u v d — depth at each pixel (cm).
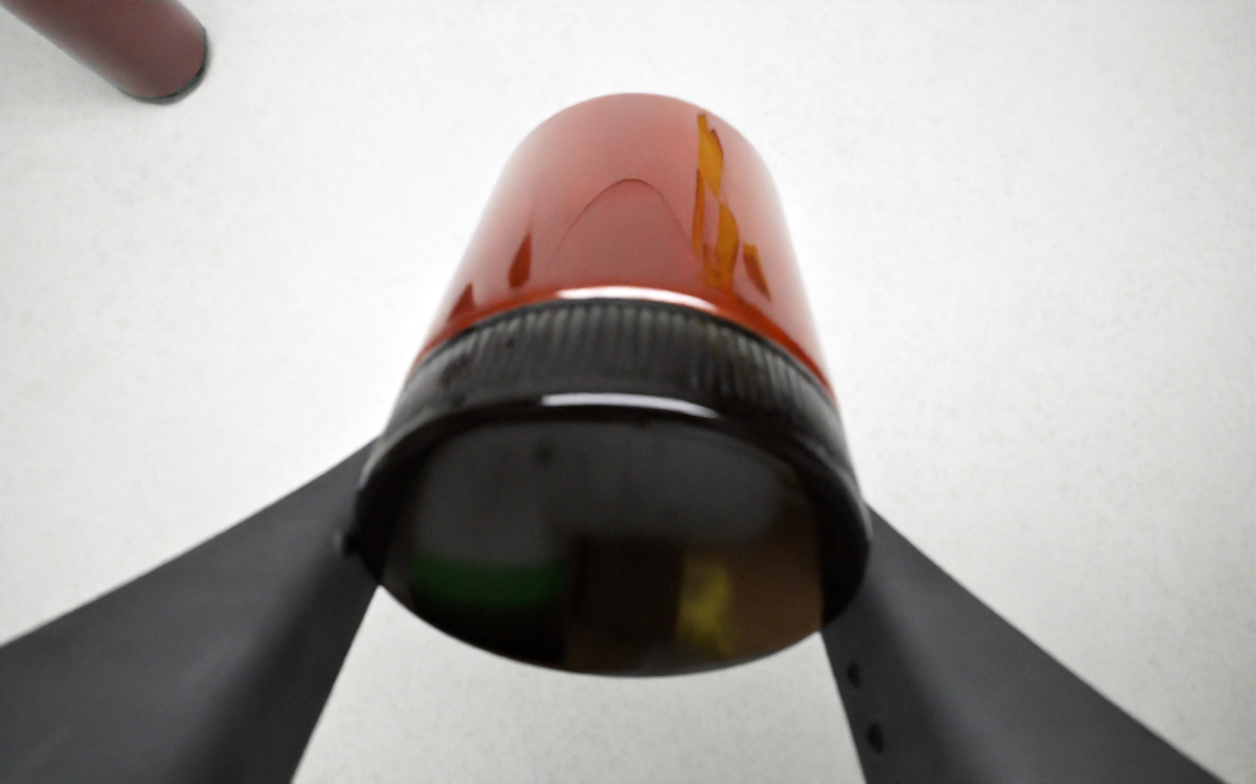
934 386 33.7
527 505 6.9
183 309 31.6
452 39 33.4
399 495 6.9
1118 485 33.9
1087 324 34.4
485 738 31.2
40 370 31.0
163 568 6.8
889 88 34.6
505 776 31.1
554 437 6.1
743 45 34.3
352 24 33.1
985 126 34.8
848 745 32.2
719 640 8.9
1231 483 34.3
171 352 31.5
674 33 34.1
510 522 7.2
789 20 34.6
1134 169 35.2
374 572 8.1
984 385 33.9
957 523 33.3
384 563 7.9
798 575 7.6
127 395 31.2
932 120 34.7
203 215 32.0
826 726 32.2
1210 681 33.5
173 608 6.3
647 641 9.1
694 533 7.1
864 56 34.7
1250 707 33.6
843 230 34.0
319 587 7.2
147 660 5.7
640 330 6.5
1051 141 35.0
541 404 5.9
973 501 33.4
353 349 32.0
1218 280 35.1
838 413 7.8
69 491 30.8
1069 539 33.6
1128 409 34.3
